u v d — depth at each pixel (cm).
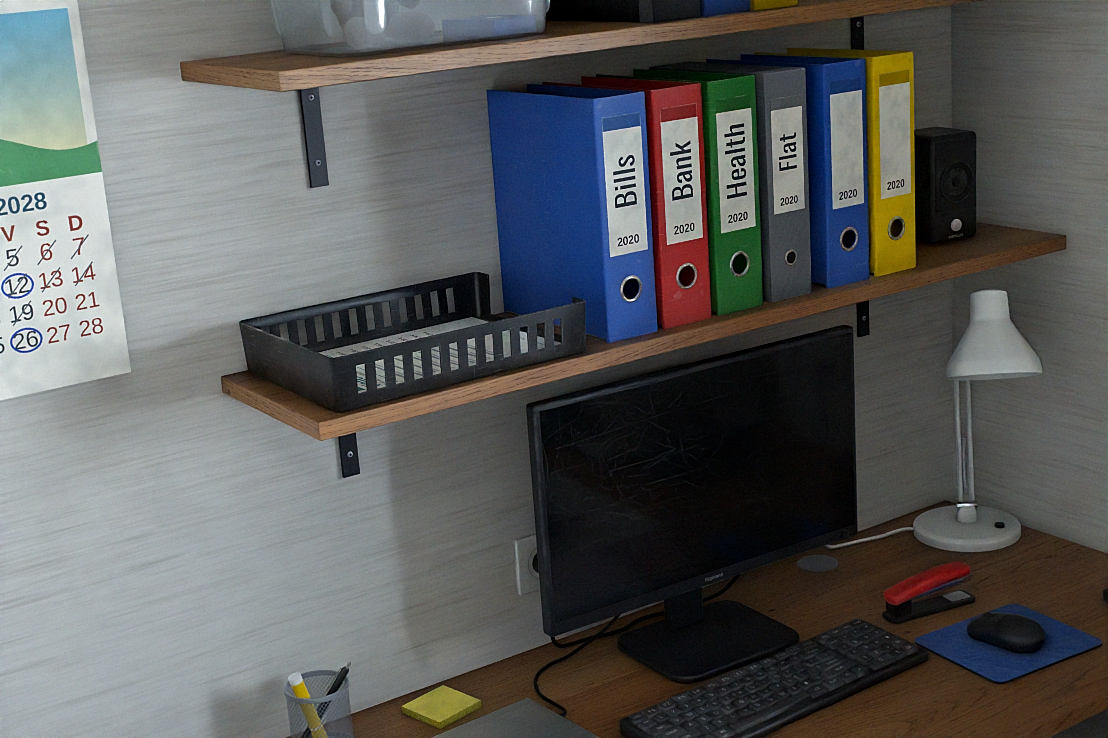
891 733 204.2
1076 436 256.3
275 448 206.1
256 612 208.9
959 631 229.7
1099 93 239.4
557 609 214.1
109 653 198.5
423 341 184.5
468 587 227.0
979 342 231.5
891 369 266.8
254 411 203.5
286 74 168.3
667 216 203.1
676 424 218.8
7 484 187.5
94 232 187.2
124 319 191.8
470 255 217.1
